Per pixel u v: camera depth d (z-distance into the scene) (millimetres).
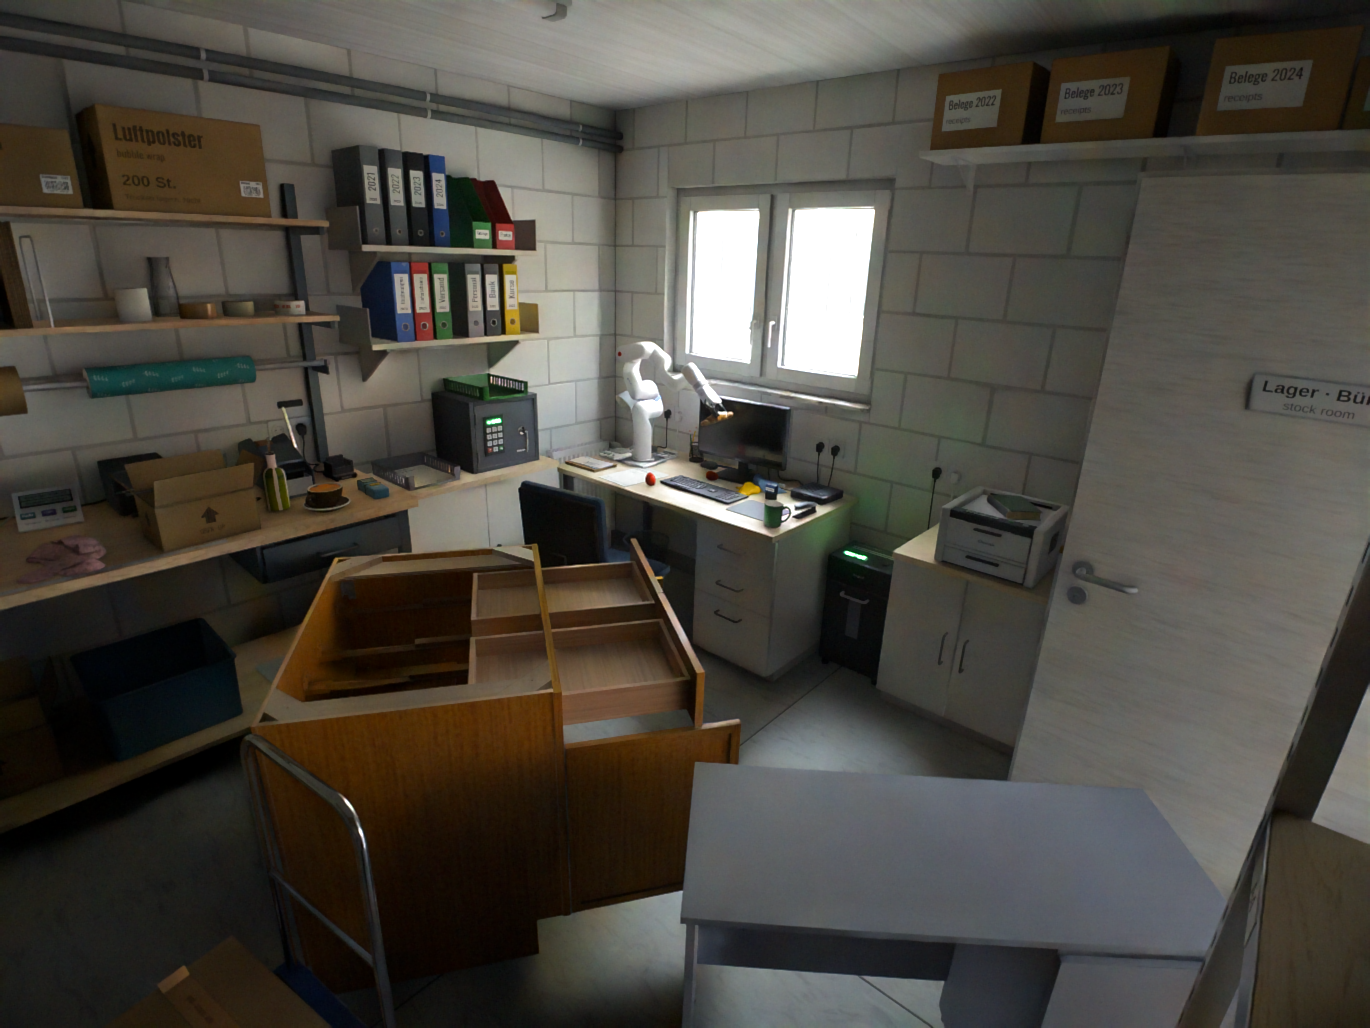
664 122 3582
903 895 1232
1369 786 1484
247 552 2326
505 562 2330
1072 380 2618
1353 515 1414
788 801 1446
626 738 1713
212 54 2354
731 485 3440
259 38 2495
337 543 2435
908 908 1206
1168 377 1595
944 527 2618
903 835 1366
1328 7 1880
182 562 2069
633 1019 1702
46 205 1958
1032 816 1423
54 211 1965
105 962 1760
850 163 2990
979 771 2615
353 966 1709
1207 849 1743
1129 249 1594
